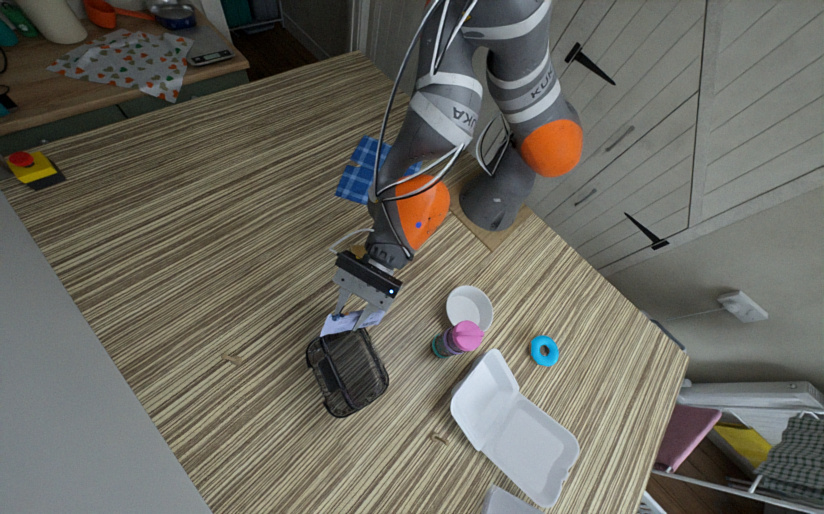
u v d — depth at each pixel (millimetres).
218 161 949
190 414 660
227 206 891
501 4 443
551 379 904
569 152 728
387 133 1188
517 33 477
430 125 507
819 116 908
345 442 707
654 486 1672
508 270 1041
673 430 1500
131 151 893
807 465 1017
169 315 732
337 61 1306
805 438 1109
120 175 853
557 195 1688
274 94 1132
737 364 1507
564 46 1262
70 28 980
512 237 1112
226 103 1057
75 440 442
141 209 826
